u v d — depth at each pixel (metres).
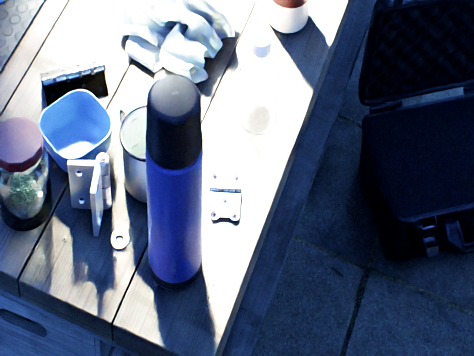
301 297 2.454
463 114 2.601
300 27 1.740
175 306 1.438
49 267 1.465
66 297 1.439
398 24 2.416
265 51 1.531
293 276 2.486
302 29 1.749
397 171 2.490
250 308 2.133
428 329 2.421
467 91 2.647
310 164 2.350
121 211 1.525
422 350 2.389
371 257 2.527
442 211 2.433
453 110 2.606
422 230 2.457
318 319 2.423
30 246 1.483
